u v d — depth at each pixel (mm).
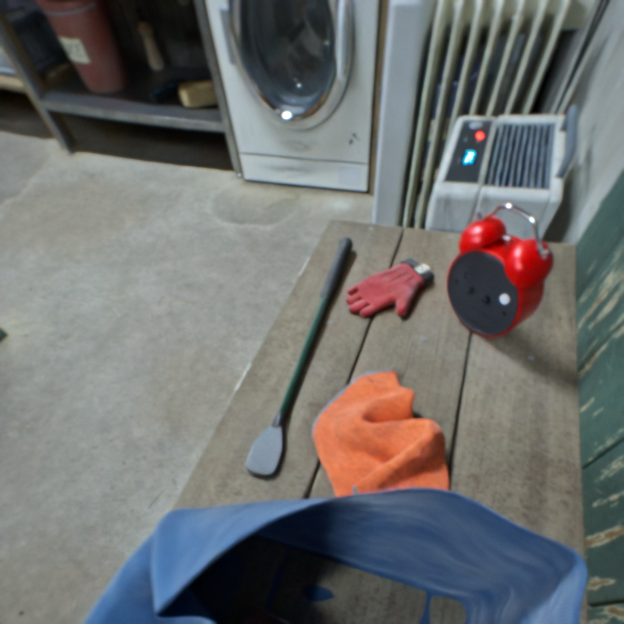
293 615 331
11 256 1503
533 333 492
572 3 797
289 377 476
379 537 278
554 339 484
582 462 382
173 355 1168
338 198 1605
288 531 322
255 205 1616
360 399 443
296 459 413
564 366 460
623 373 352
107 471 962
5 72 1848
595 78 827
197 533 230
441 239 614
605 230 485
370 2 1168
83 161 1913
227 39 1316
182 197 1687
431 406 440
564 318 503
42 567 842
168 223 1580
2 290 1391
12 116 2213
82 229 1588
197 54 1910
